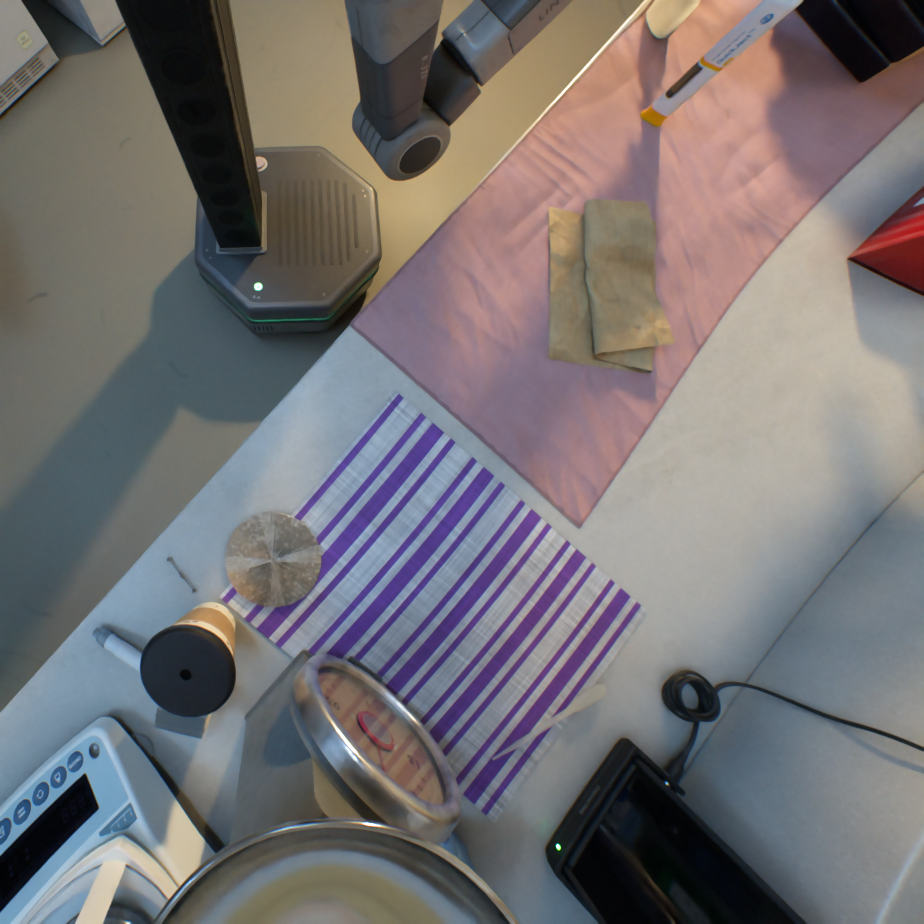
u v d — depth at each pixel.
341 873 0.223
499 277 0.502
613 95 0.534
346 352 0.493
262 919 0.222
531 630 0.452
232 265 1.149
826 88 0.531
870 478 0.470
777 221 0.510
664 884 0.373
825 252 0.505
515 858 0.423
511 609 0.455
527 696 0.442
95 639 0.456
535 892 0.420
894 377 0.484
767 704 0.421
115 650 0.433
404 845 0.211
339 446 0.481
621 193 0.516
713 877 0.362
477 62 0.399
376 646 0.452
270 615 0.458
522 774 0.432
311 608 0.458
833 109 0.527
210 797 0.433
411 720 0.393
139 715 0.445
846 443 0.475
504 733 0.438
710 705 0.428
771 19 0.409
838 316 0.494
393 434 0.480
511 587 0.458
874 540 0.452
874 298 0.496
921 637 0.393
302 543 0.464
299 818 0.255
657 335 0.468
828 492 0.468
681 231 0.509
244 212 0.954
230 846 0.195
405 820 0.264
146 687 0.346
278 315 1.169
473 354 0.491
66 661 0.452
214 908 0.216
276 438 0.482
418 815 0.265
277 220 1.163
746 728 0.421
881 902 0.338
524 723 0.439
